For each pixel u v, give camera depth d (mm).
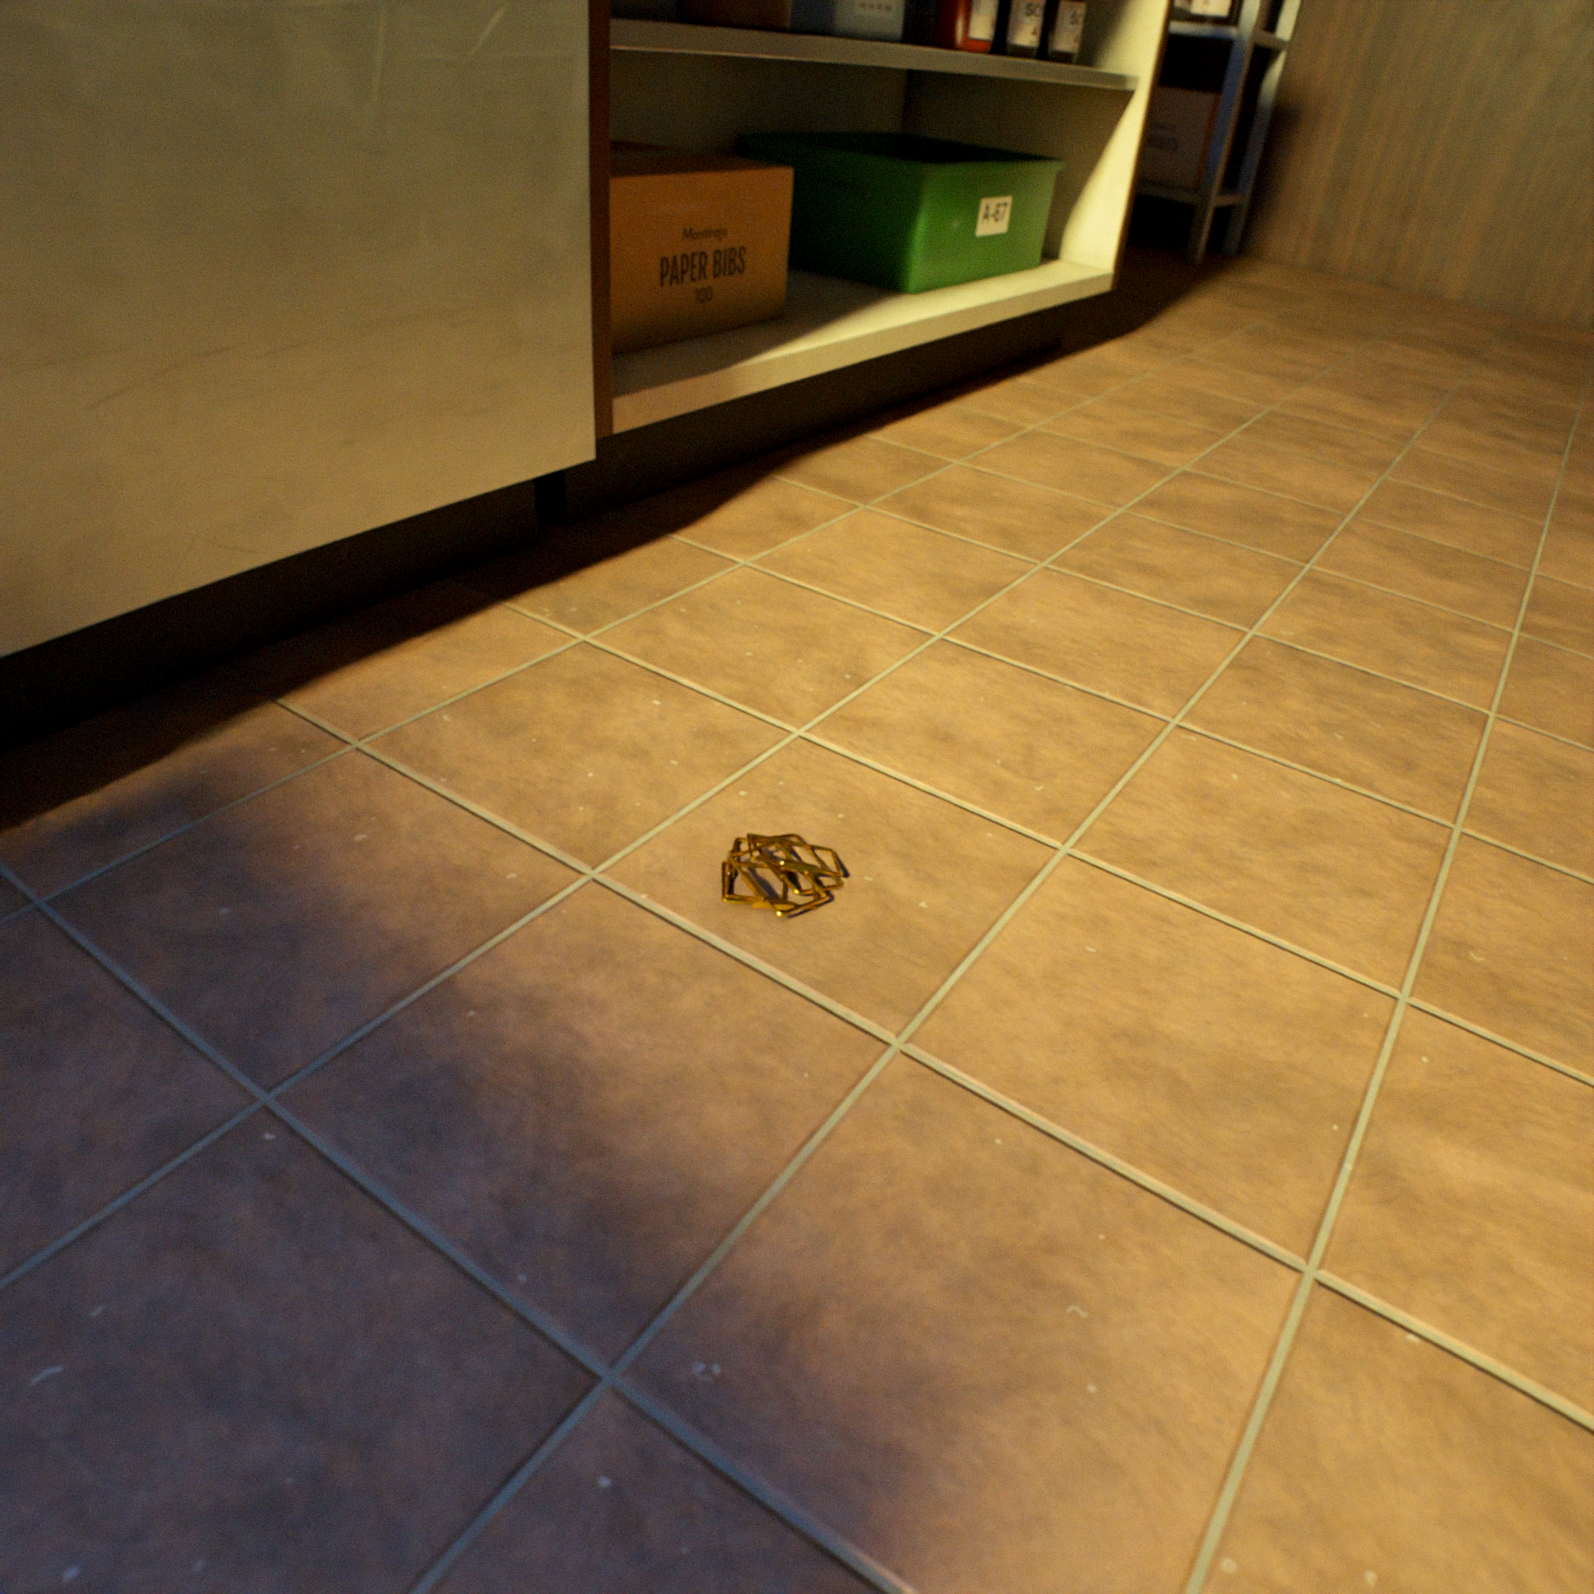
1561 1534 373
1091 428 1420
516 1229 433
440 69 615
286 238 582
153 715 698
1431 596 1063
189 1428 358
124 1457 350
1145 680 862
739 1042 521
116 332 529
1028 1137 492
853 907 608
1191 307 2213
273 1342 385
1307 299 2474
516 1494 353
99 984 512
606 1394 384
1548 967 621
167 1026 496
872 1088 506
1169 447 1384
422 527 854
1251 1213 470
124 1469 347
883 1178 468
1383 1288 444
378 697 740
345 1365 381
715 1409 383
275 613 775
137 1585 325
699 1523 352
